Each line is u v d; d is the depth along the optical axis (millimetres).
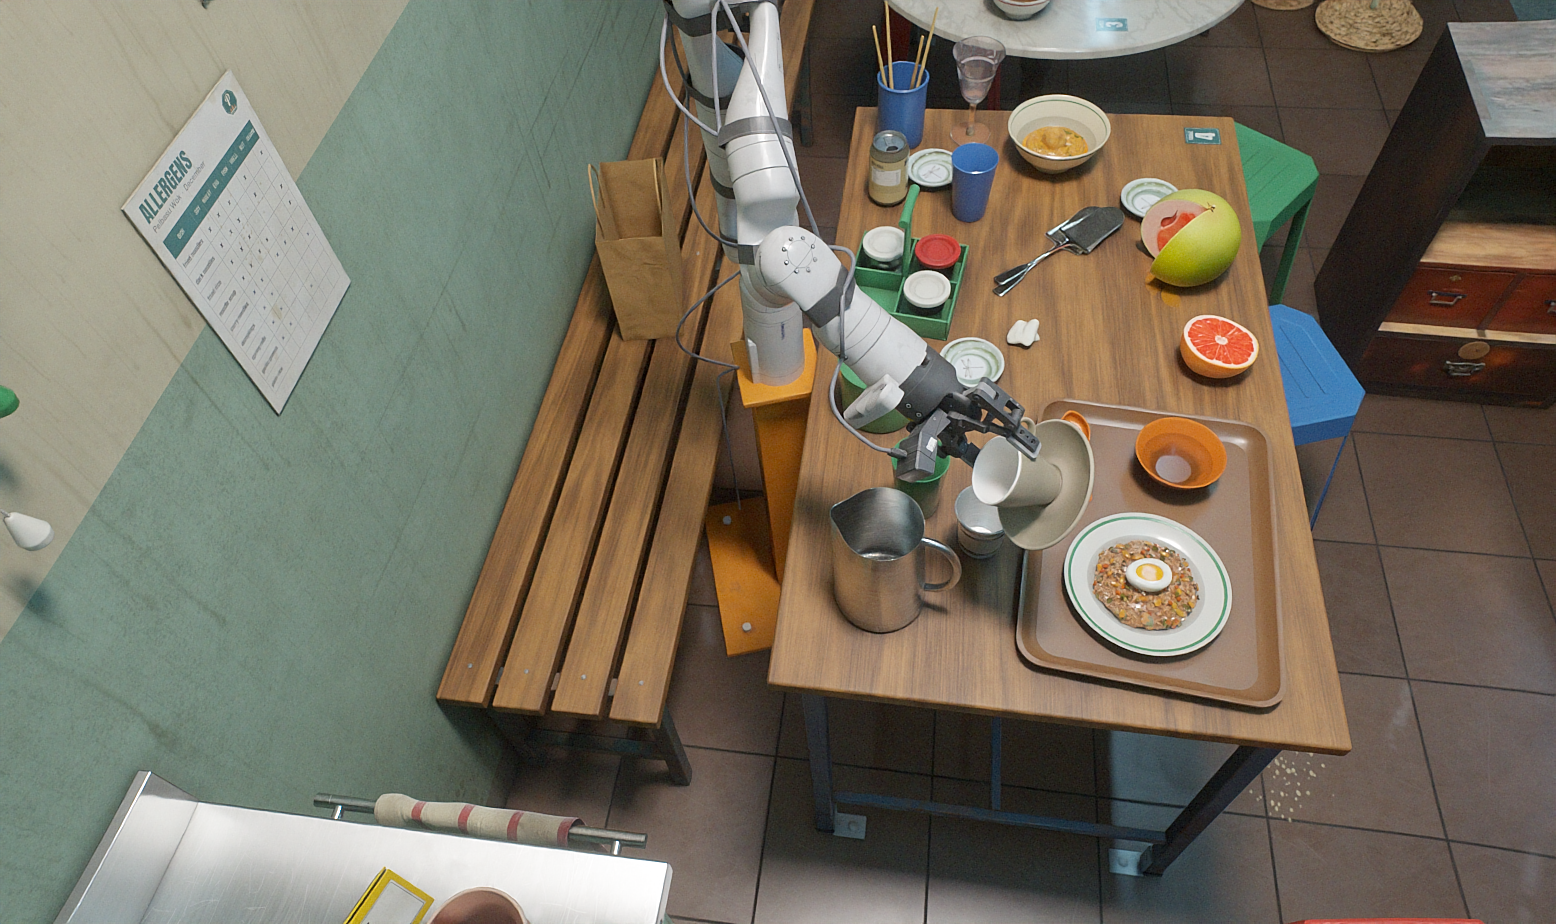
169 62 949
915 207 1728
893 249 1585
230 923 971
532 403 1886
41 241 829
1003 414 1024
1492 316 2147
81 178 862
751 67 922
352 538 1320
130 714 963
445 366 1535
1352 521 2168
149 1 922
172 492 995
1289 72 3083
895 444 1437
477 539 1695
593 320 2034
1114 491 1365
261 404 1118
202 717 1063
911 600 1225
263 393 1113
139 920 975
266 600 1154
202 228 1001
